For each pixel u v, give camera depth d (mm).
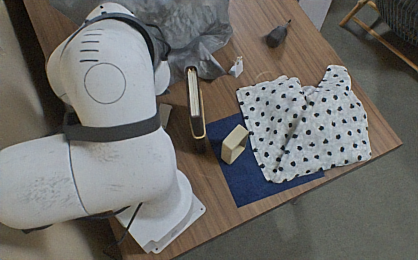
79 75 321
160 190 366
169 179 366
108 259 992
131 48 330
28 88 938
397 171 1602
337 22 1906
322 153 827
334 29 1889
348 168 843
